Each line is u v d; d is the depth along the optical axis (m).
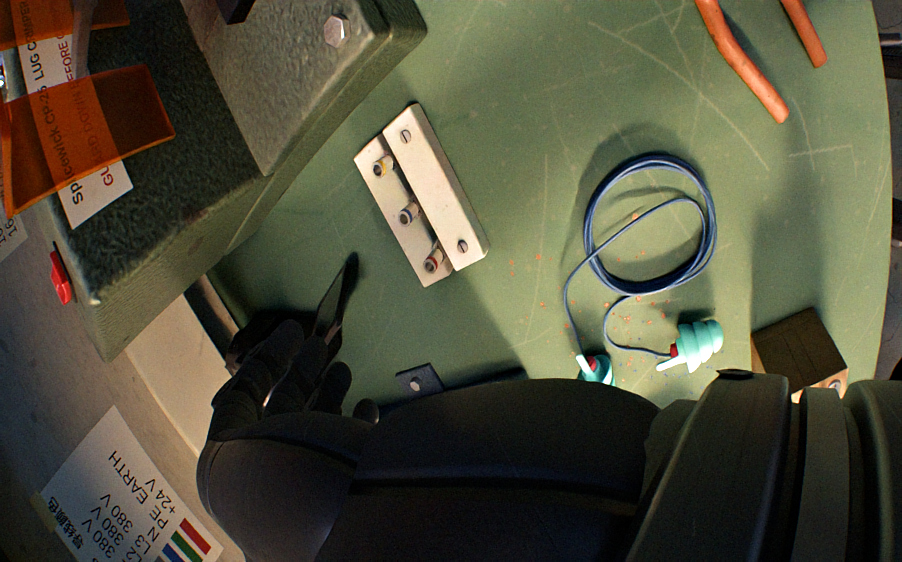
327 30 0.137
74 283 0.106
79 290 0.103
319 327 0.295
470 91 0.204
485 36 0.185
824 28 0.101
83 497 0.199
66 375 0.217
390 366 0.353
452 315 0.292
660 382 0.252
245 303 0.410
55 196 0.086
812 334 0.160
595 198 0.200
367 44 0.142
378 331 0.335
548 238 0.232
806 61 0.116
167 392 0.306
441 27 0.189
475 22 0.182
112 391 0.266
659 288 0.208
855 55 0.096
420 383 0.337
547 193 0.218
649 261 0.213
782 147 0.145
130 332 0.179
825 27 0.101
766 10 0.116
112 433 0.253
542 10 0.167
